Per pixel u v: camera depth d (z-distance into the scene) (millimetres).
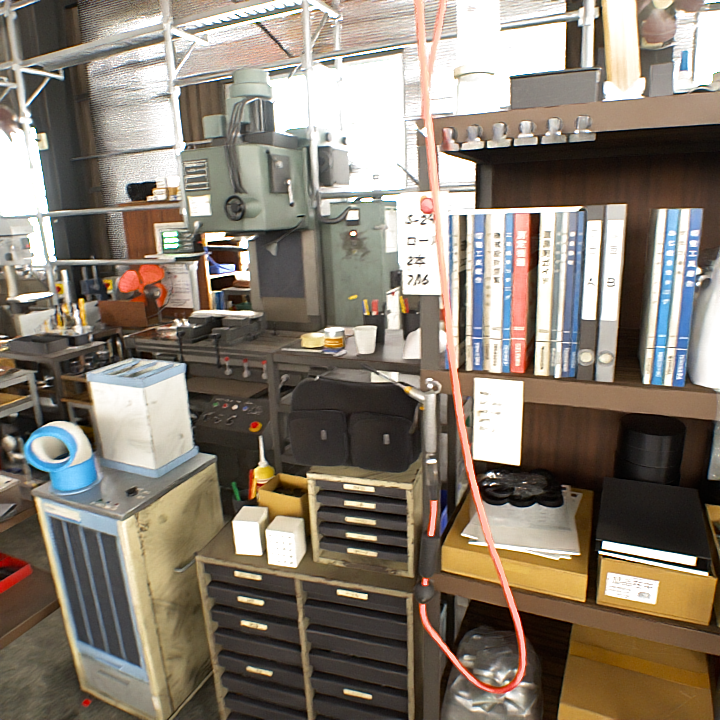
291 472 3525
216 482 2024
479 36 1120
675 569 1027
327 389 1354
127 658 1817
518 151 1352
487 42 1117
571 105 881
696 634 1013
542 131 909
